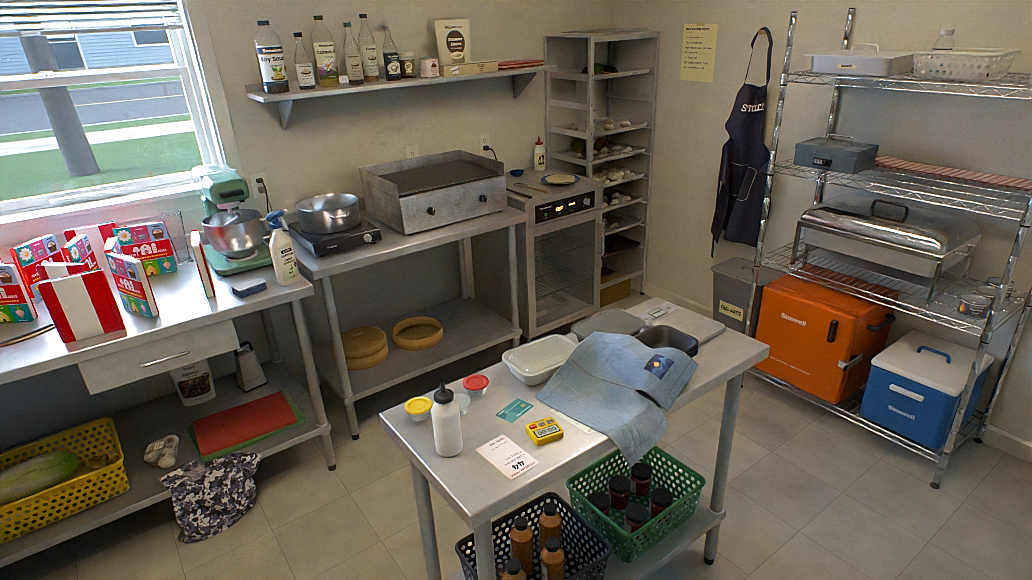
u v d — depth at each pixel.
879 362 2.396
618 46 3.566
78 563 2.153
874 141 2.575
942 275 2.511
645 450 1.379
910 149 2.472
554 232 3.597
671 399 1.452
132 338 1.868
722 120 3.143
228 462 2.248
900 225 2.233
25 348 1.815
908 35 2.363
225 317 2.018
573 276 3.570
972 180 2.171
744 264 3.107
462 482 1.234
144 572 2.108
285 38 2.527
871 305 2.487
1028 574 1.975
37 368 1.743
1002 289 1.963
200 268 2.037
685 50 3.201
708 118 3.208
